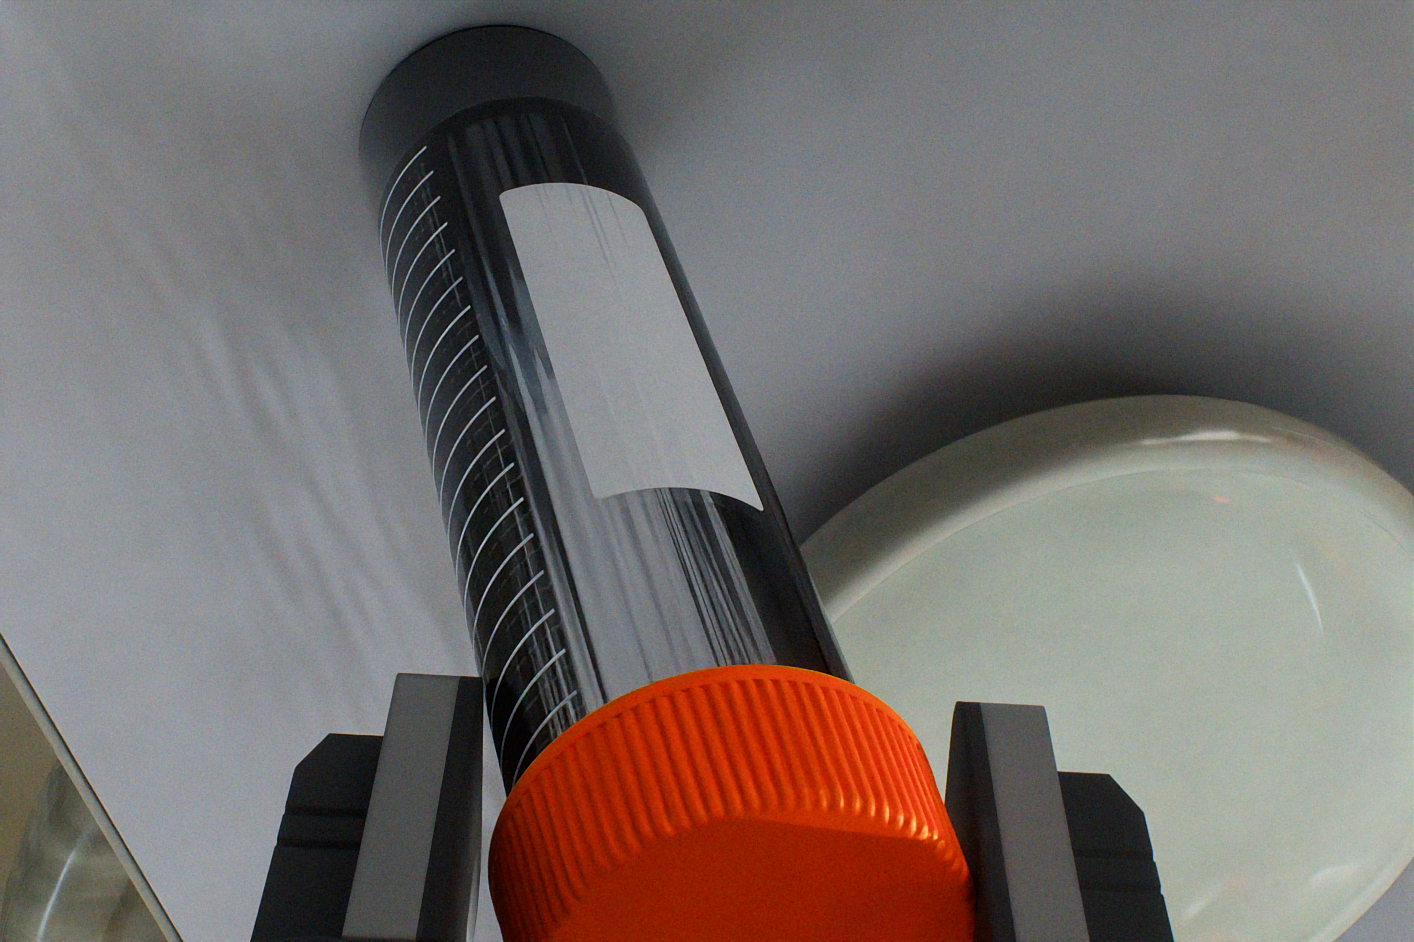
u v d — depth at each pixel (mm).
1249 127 311
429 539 324
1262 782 358
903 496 310
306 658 330
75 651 324
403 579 326
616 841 191
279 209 295
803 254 310
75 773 334
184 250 296
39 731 1324
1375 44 308
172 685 329
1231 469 309
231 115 288
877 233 310
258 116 289
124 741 333
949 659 342
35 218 291
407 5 284
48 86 282
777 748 194
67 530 314
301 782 212
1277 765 357
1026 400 327
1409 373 335
